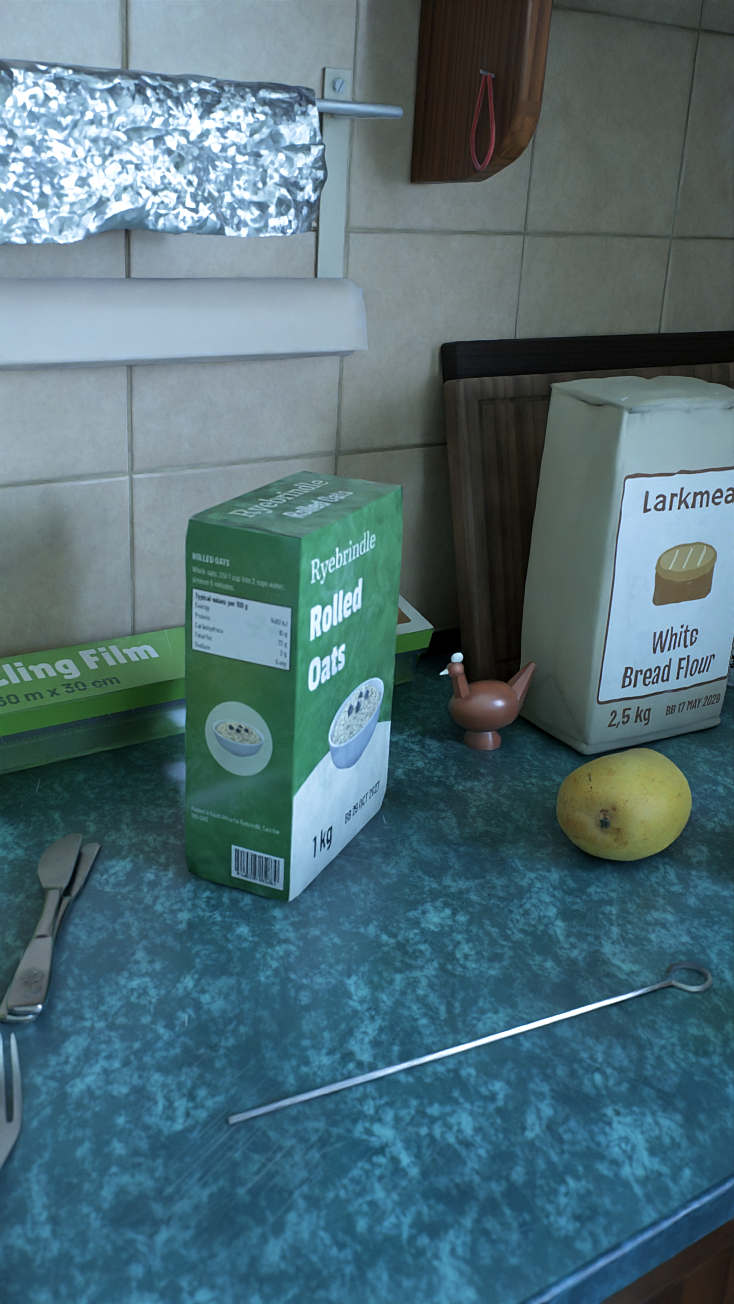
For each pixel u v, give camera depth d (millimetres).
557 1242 494
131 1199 503
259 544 643
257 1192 510
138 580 909
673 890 746
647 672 904
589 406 859
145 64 793
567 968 666
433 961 666
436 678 1037
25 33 747
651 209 1085
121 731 878
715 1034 621
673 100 1060
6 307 724
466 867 757
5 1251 476
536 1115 561
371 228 930
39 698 818
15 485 834
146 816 794
